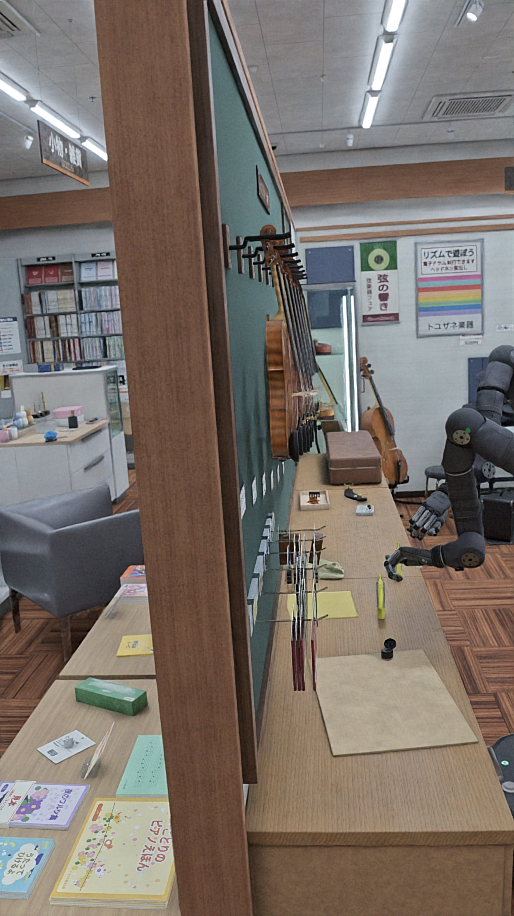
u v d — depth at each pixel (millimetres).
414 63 6197
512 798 2096
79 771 1789
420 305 6058
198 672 1157
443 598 4196
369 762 1432
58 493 5654
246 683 1204
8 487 5680
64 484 5636
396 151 9549
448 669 1776
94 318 10446
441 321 6069
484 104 7555
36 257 10365
